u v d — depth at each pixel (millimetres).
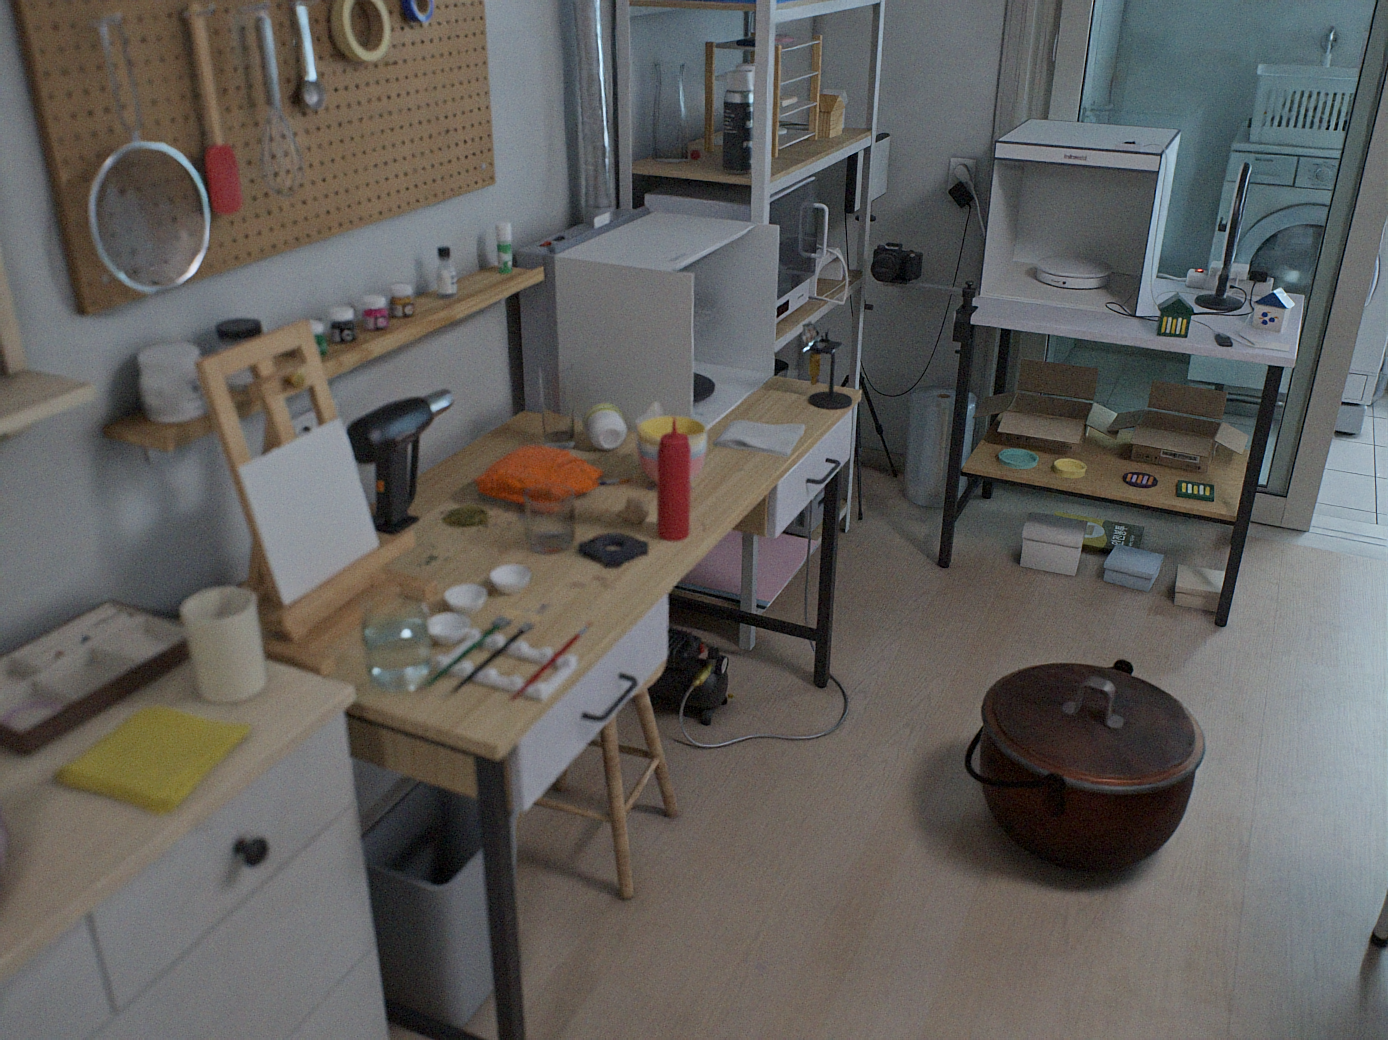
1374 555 3612
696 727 2842
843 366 4069
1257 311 3081
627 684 1874
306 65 1818
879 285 3908
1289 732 2841
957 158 3643
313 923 1598
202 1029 1444
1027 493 3977
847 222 3872
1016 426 3491
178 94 1650
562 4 2461
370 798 2392
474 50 2212
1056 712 2413
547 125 2496
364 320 2028
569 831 2522
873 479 4068
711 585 3202
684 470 1996
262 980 1526
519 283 2303
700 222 2637
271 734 1468
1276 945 2260
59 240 1552
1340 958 2233
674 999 2139
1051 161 3120
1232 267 3341
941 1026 2092
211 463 1854
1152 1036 2076
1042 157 3125
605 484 2237
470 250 2342
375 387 2167
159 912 1344
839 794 2633
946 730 2839
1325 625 3264
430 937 1979
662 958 2222
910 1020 2103
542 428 2480
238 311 1845
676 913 2321
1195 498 3238
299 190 1884
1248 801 2622
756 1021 2098
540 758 1664
